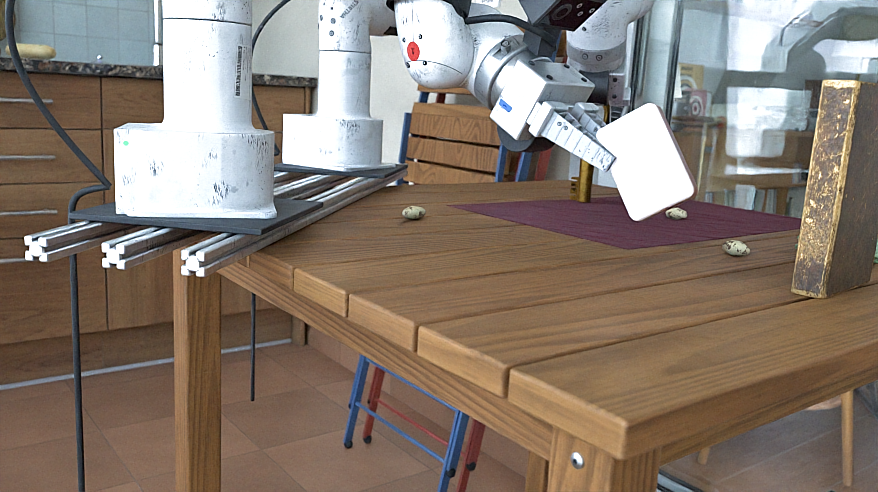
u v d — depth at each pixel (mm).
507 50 716
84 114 2101
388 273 641
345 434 1925
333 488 1740
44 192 2078
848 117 612
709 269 732
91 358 2300
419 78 734
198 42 686
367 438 1959
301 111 2491
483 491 1766
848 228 649
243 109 722
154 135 670
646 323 540
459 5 699
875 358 538
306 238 765
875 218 695
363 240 772
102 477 1728
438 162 1757
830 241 632
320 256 689
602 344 493
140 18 2659
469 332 496
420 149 1811
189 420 1003
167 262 2318
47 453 1821
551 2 674
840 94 614
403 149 1847
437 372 601
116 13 2610
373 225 859
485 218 953
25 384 2200
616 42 979
